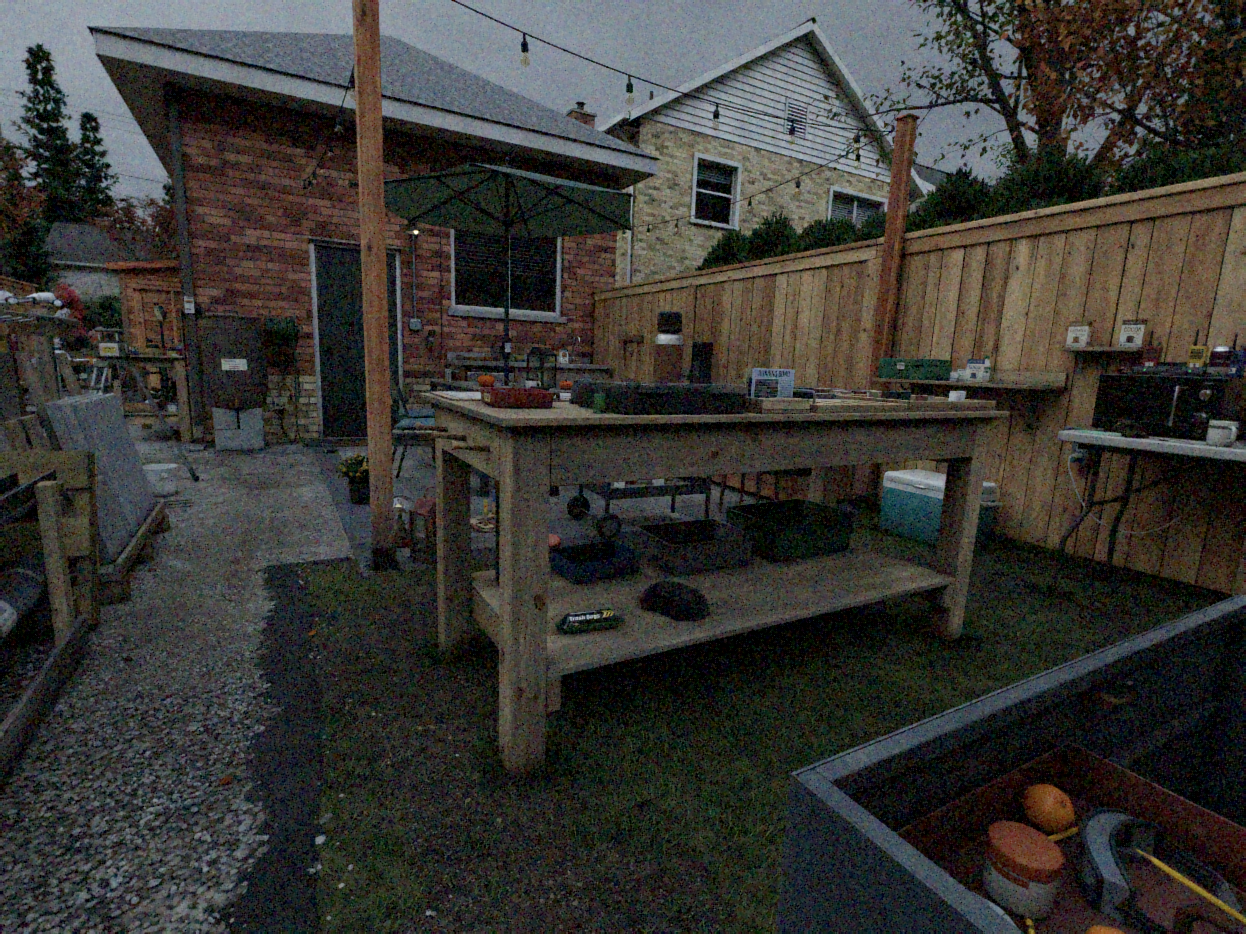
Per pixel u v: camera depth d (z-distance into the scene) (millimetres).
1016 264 3455
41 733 1538
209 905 1084
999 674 2016
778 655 2089
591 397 1550
